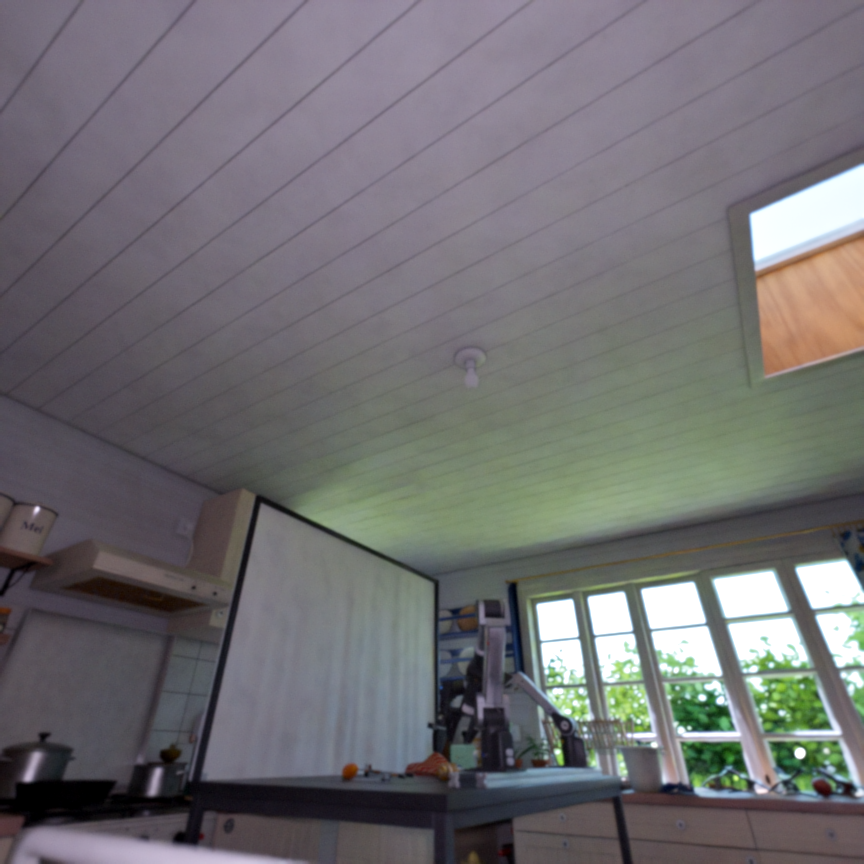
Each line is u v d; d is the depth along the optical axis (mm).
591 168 1207
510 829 2783
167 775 1593
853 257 1893
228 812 1621
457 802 1017
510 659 3304
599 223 1332
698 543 3014
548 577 3432
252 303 1577
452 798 1008
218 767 1481
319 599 2037
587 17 960
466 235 1365
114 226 1349
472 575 3770
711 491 2678
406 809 1029
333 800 1129
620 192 1258
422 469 2490
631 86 1059
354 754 1941
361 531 3190
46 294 1551
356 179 1234
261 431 2205
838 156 1180
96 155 1188
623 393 1957
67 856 416
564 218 1321
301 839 1829
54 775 1538
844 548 2566
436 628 2680
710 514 2933
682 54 1010
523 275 1481
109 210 1309
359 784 1283
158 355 1786
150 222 1338
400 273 1475
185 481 2581
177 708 2198
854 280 1849
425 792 1032
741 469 2470
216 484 2643
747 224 1319
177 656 2267
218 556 2318
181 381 1911
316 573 2066
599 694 2960
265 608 1801
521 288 1520
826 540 2635
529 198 1274
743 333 1676
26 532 1781
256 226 1346
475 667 1512
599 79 1048
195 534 2523
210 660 2396
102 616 2060
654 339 1702
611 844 2064
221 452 2361
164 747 2105
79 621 1932
